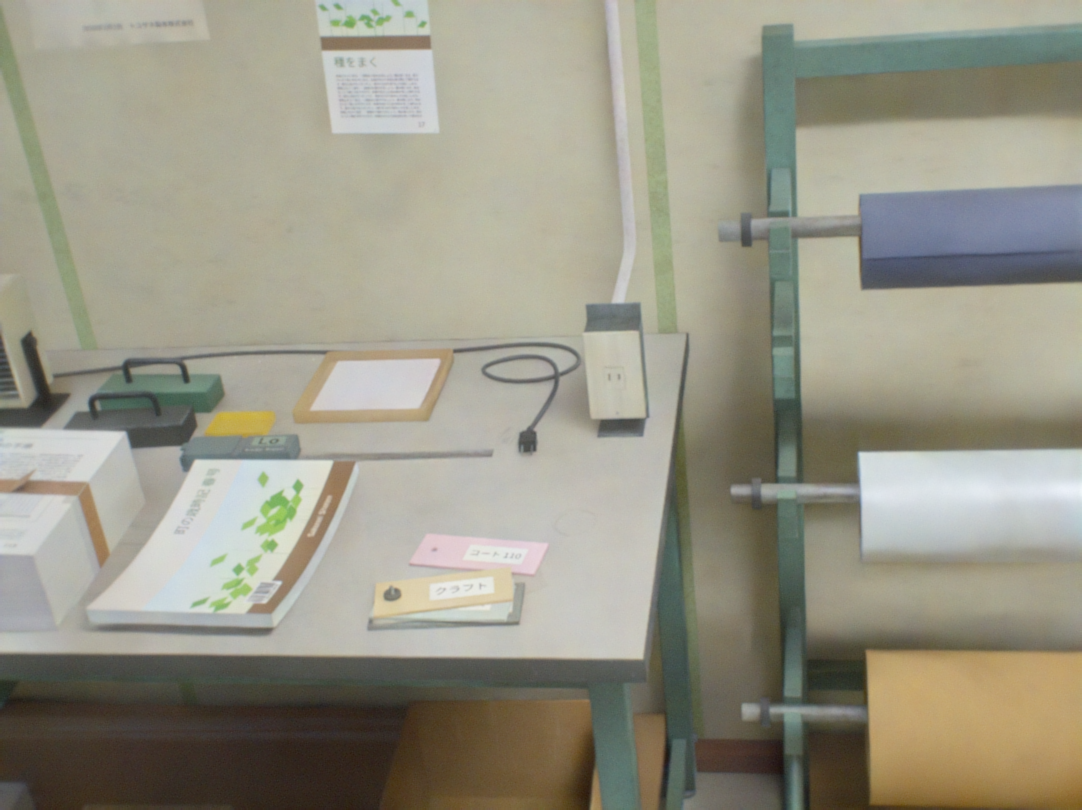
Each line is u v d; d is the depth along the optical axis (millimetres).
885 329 2050
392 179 2045
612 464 1789
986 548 1738
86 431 1783
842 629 2318
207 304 2190
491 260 2085
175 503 1770
